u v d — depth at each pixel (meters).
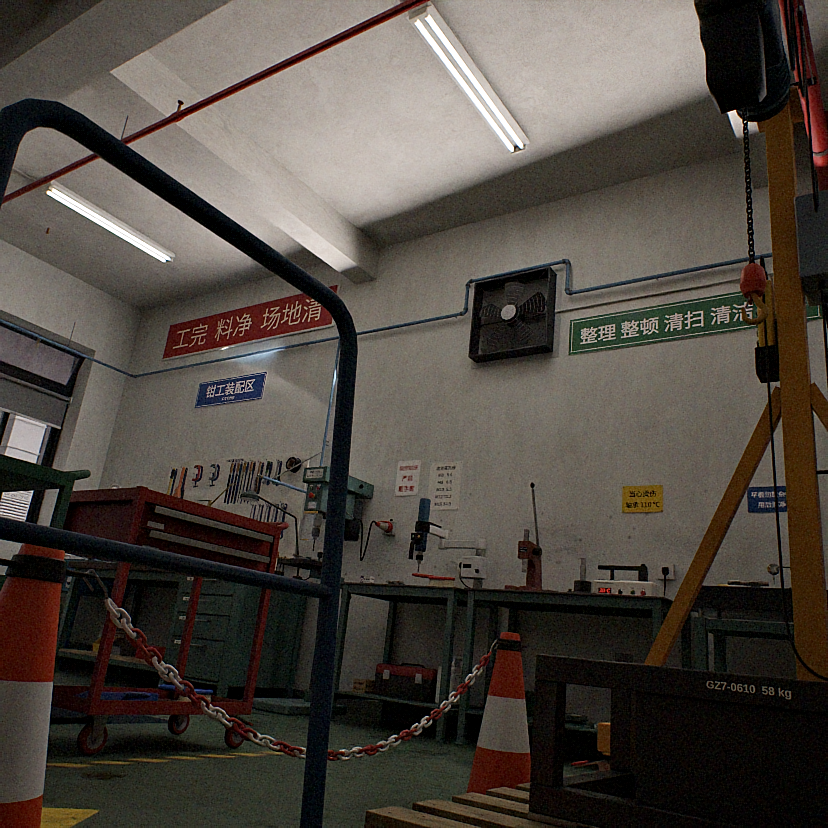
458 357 5.394
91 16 3.545
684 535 4.097
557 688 1.446
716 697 1.286
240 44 4.269
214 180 5.576
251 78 3.925
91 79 3.958
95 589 6.238
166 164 5.447
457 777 2.726
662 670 1.348
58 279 7.255
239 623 4.869
